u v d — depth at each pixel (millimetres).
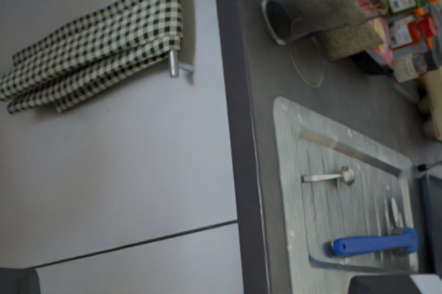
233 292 792
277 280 749
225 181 819
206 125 849
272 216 766
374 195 1018
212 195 829
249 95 785
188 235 847
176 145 878
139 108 932
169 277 860
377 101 1097
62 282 999
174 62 840
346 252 874
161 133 899
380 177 1054
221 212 817
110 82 941
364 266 944
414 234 1024
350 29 906
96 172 975
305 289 788
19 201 1096
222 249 810
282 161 804
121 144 947
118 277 921
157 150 900
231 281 795
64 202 1016
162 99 905
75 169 1008
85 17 964
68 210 1008
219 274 808
